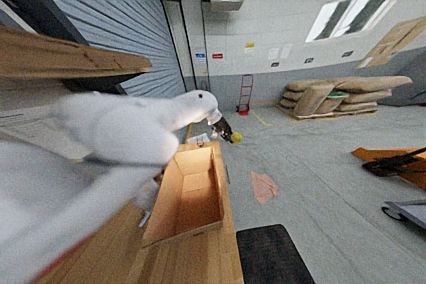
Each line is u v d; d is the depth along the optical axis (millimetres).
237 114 3438
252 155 1904
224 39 2476
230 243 424
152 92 1100
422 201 1083
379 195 1405
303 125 2733
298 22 2522
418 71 3519
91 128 118
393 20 2884
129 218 507
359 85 2661
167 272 387
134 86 872
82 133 119
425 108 3148
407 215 1148
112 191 111
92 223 116
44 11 504
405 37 3141
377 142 2156
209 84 3060
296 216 1182
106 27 736
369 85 2564
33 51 191
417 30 3100
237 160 1815
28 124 445
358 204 1312
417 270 1022
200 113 276
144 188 364
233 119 3141
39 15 510
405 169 1469
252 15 2325
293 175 1568
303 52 2895
